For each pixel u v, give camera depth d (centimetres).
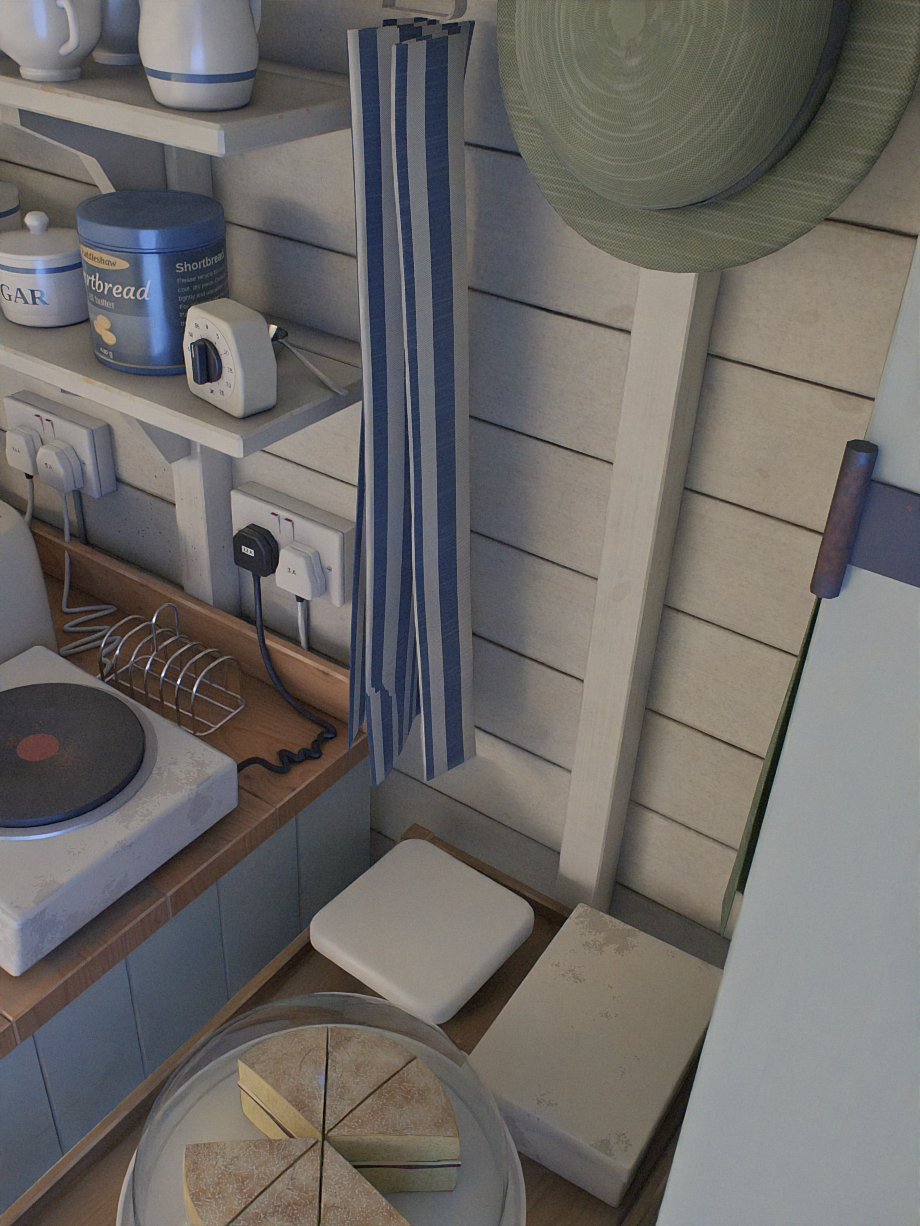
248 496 119.6
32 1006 91.8
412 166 77.6
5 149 121.6
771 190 68.7
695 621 98.3
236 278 110.9
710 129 62.4
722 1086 38.6
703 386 88.3
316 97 85.3
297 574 116.7
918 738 28.7
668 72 61.5
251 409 90.5
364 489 91.0
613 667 99.7
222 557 127.4
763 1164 39.2
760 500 89.8
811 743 30.6
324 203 101.0
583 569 102.6
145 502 135.0
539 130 75.3
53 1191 89.8
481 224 93.0
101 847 96.1
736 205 70.1
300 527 116.6
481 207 92.3
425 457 90.0
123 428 131.2
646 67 62.0
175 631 132.3
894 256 76.3
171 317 94.4
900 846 30.4
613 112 64.0
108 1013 101.3
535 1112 91.3
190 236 91.9
